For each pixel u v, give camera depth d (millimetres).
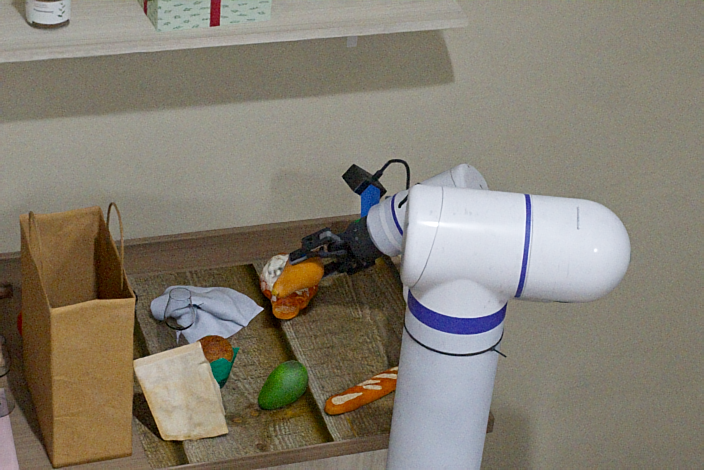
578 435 3864
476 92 3227
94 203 3098
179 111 3044
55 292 2862
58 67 2918
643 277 3645
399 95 3175
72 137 3005
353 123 3178
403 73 3150
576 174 3421
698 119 3440
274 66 3053
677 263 3653
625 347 3750
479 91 3228
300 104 3117
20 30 2683
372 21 2814
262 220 3239
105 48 2673
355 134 3194
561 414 3807
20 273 3109
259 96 3079
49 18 2674
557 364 3713
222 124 3088
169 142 3074
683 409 3926
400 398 2312
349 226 2912
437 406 2271
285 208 3240
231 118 3087
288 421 2884
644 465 3995
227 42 2736
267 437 2846
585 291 2164
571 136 3361
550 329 3646
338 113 3154
